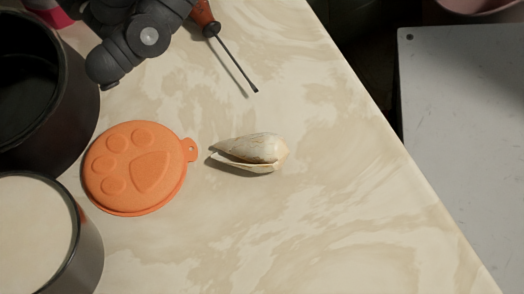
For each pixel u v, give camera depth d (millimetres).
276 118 693
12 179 626
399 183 658
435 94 1298
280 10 740
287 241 645
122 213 667
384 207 650
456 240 631
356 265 632
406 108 1292
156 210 667
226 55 725
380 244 637
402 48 1340
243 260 642
